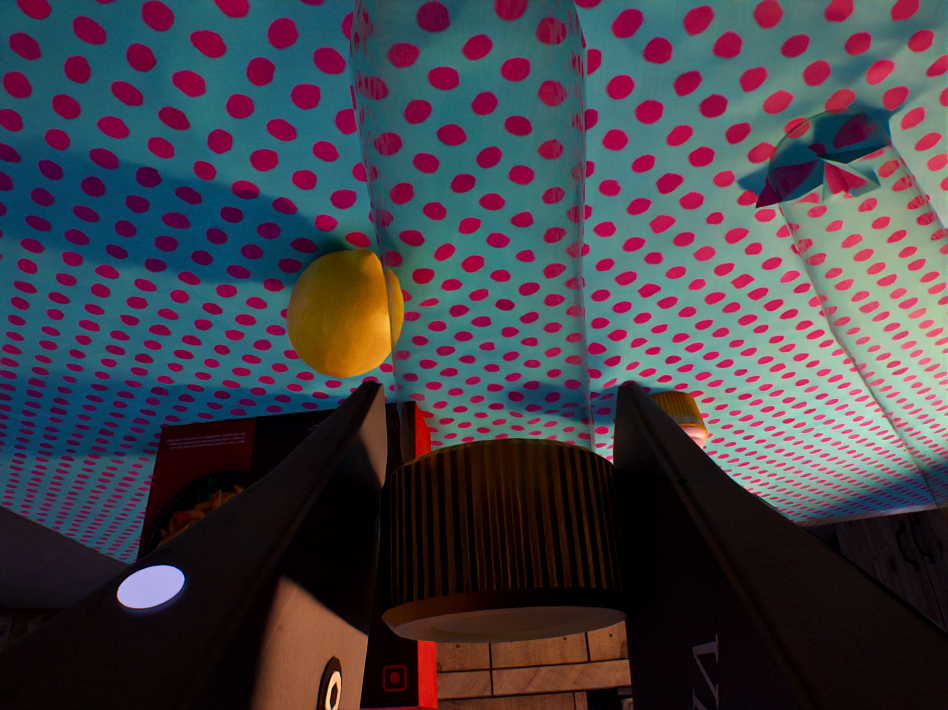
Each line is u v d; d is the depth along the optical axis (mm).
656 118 266
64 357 400
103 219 297
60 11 206
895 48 236
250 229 309
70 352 396
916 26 227
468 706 862
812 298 387
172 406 466
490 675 862
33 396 443
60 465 555
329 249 328
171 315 368
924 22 225
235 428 483
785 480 687
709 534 55
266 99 248
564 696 857
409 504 76
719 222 324
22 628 4869
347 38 226
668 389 482
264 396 459
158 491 463
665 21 227
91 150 261
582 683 842
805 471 666
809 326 415
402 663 378
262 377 436
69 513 673
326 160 277
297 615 57
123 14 210
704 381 474
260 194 291
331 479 66
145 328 378
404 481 78
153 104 244
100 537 754
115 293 347
